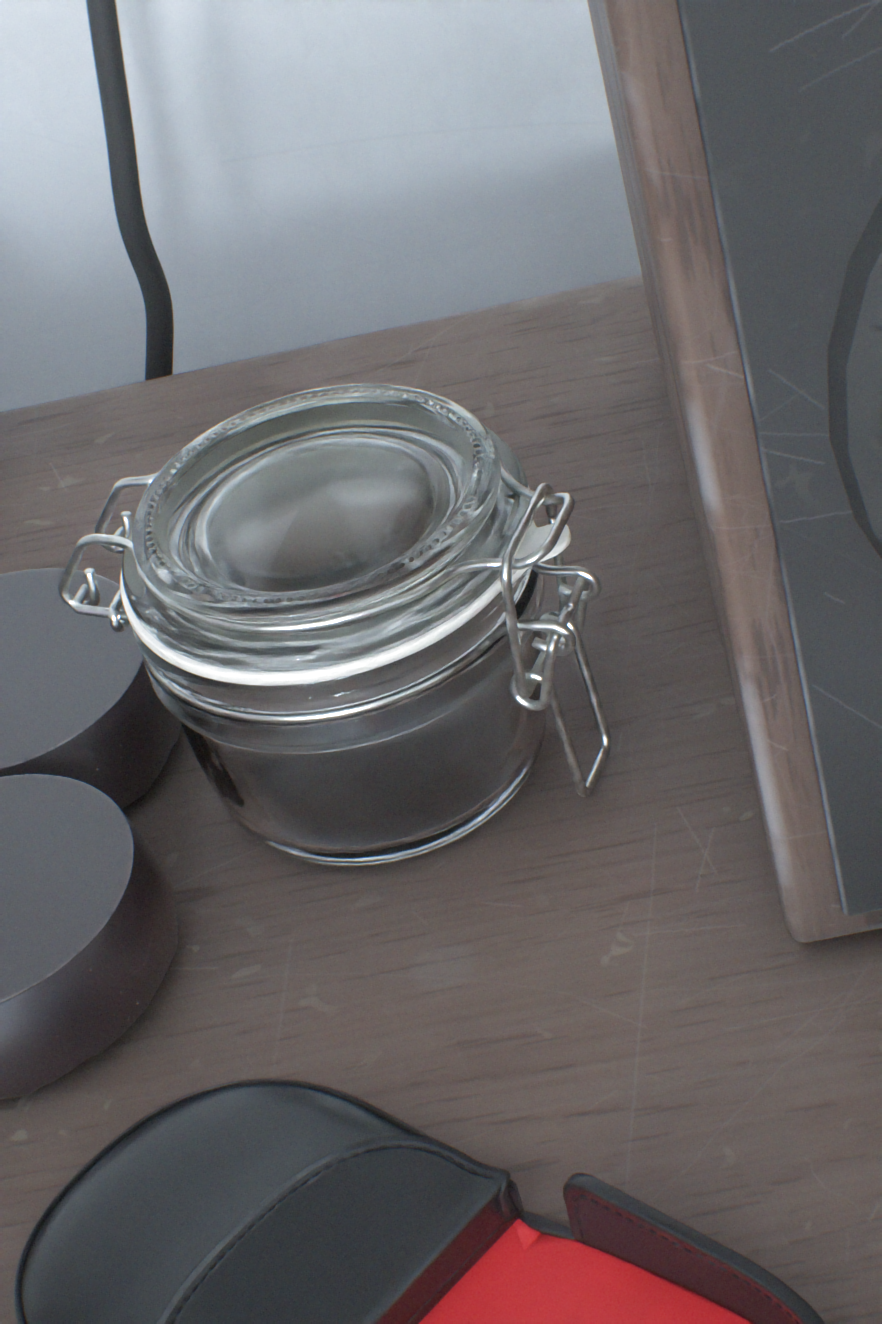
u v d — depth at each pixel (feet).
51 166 2.532
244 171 2.545
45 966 1.787
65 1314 1.654
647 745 1.942
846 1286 1.610
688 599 2.038
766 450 1.552
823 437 1.550
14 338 2.624
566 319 2.300
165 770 2.017
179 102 2.506
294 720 1.804
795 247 1.486
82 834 1.861
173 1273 1.657
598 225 2.595
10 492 2.280
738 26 1.416
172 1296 1.645
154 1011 1.858
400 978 1.837
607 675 1.998
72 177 2.539
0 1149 1.800
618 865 1.870
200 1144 1.722
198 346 2.639
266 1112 1.730
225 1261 1.649
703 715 1.952
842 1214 1.644
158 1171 1.713
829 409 1.540
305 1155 1.700
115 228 2.569
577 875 1.870
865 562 1.596
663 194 1.480
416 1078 1.776
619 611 2.043
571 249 2.607
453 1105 1.755
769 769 1.691
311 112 2.518
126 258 2.586
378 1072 1.785
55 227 2.565
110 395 2.346
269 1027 1.829
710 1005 1.772
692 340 1.528
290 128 2.525
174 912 1.867
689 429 1.568
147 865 1.848
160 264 2.380
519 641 1.815
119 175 2.316
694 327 1.524
